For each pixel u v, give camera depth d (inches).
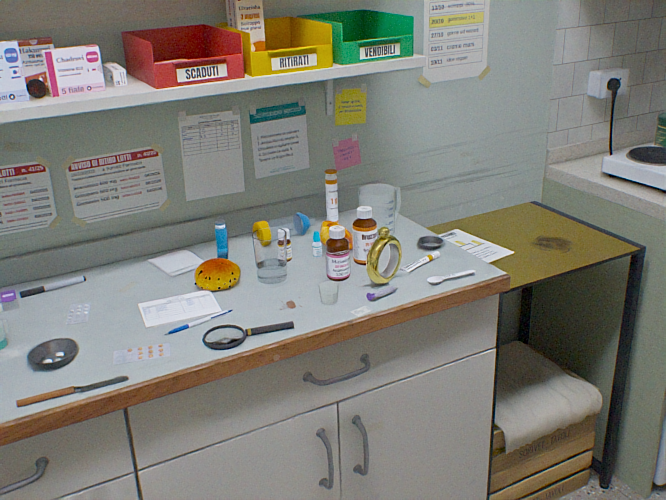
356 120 74.23
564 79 85.42
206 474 54.91
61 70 52.54
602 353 87.26
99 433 49.42
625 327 79.18
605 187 81.22
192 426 52.82
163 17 61.94
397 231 71.03
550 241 77.40
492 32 78.59
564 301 91.11
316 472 60.23
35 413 45.83
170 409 51.44
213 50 61.81
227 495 56.58
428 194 82.06
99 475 50.55
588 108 88.87
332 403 58.72
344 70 60.57
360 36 69.97
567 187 86.36
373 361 58.99
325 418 58.65
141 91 53.83
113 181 64.67
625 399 85.59
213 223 69.81
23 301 59.99
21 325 56.29
